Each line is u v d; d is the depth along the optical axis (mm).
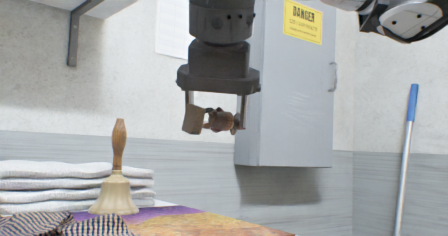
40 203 667
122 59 1103
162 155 1169
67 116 1007
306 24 1402
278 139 1296
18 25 948
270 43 1289
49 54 987
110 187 665
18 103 941
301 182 1543
